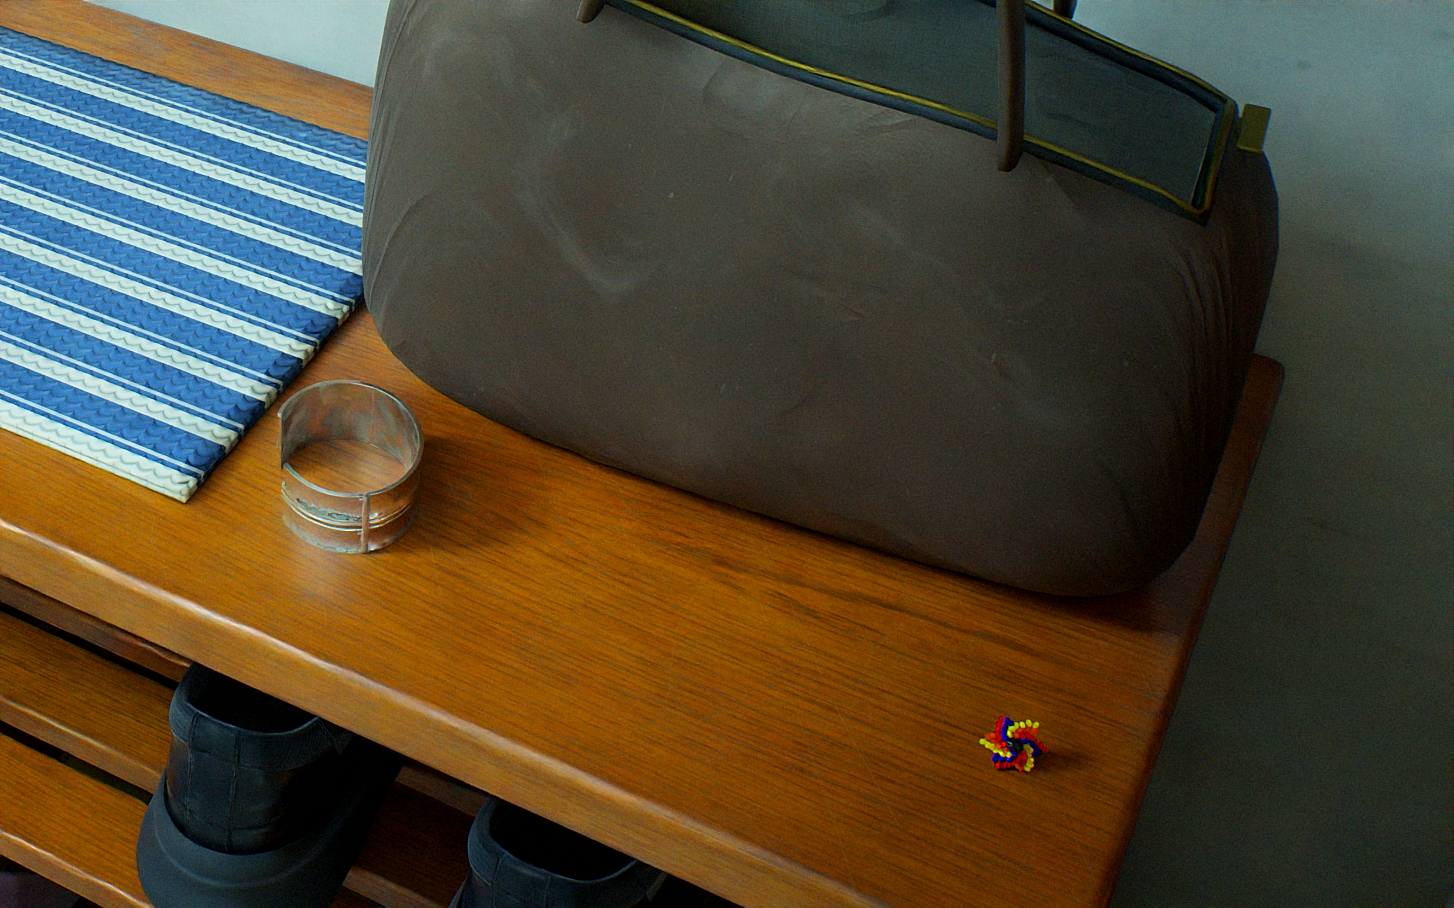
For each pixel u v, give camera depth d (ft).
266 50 3.668
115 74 3.532
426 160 2.604
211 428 2.840
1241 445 2.793
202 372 2.931
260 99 3.496
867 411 2.492
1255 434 2.812
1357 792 3.237
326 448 2.831
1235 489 2.732
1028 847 2.306
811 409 2.521
